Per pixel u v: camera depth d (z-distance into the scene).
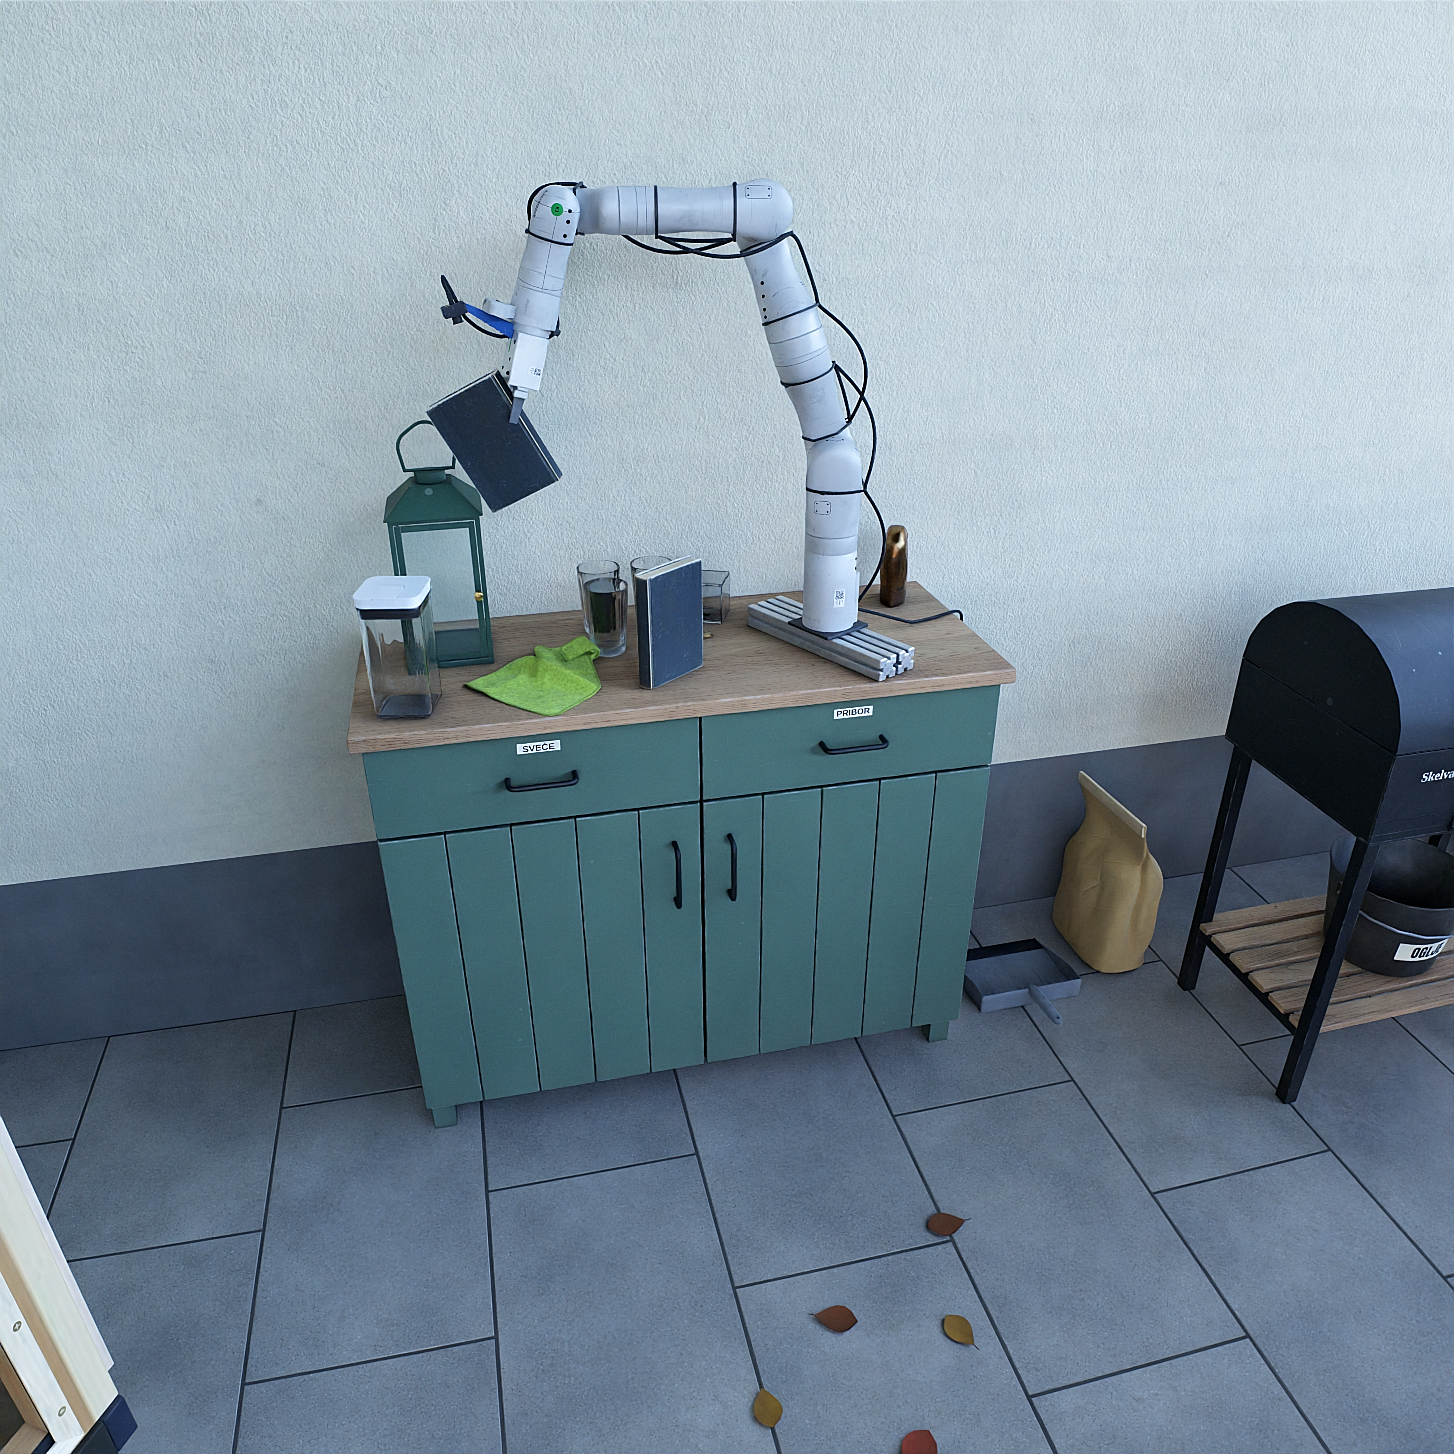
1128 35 1.950
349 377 1.911
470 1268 1.888
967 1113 2.203
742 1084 2.277
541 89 1.780
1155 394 2.285
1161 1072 2.297
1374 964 2.262
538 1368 1.726
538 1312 1.814
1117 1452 1.600
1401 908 2.163
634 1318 1.806
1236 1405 1.659
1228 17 1.974
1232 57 2.009
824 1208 2.002
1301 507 2.498
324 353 1.884
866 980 2.215
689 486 2.143
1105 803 2.508
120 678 2.048
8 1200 0.694
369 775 1.763
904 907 2.150
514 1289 1.852
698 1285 1.861
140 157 1.689
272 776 2.208
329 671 2.139
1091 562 2.432
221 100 1.681
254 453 1.929
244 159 1.725
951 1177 2.062
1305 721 2.023
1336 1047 2.353
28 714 2.036
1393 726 1.818
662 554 2.192
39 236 1.703
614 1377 1.714
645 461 2.101
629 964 2.056
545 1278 1.872
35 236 1.702
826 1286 1.859
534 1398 1.682
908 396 2.164
